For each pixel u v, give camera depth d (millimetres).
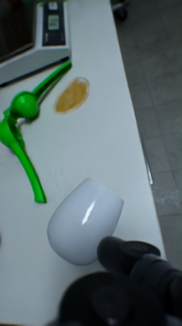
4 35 379
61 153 279
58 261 216
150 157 1112
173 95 1225
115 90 291
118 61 315
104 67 322
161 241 187
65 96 328
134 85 1383
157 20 1571
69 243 145
